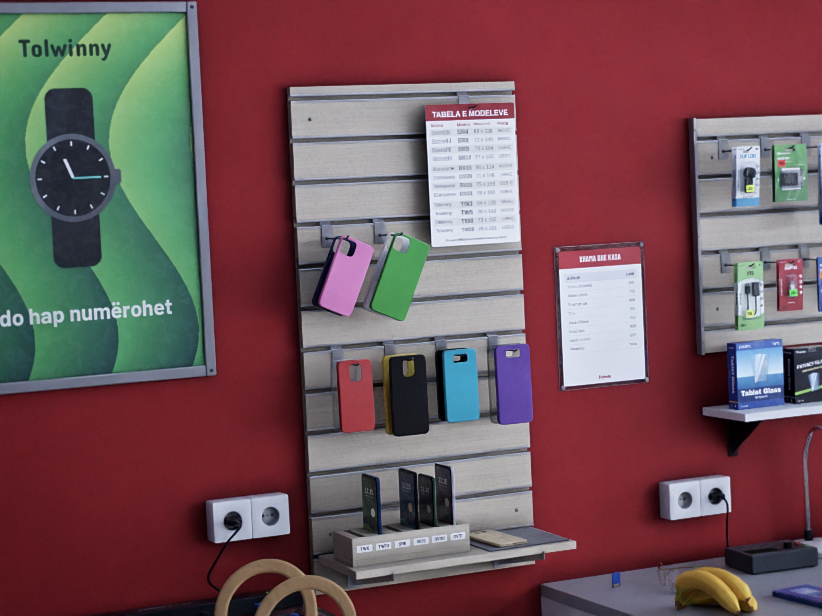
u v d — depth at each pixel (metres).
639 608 4.105
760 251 4.588
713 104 4.540
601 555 4.461
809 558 4.426
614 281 4.442
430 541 4.078
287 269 4.109
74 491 3.934
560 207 4.380
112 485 3.967
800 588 4.165
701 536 4.574
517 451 4.351
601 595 4.246
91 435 3.944
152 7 3.947
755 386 4.494
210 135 4.025
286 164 4.098
